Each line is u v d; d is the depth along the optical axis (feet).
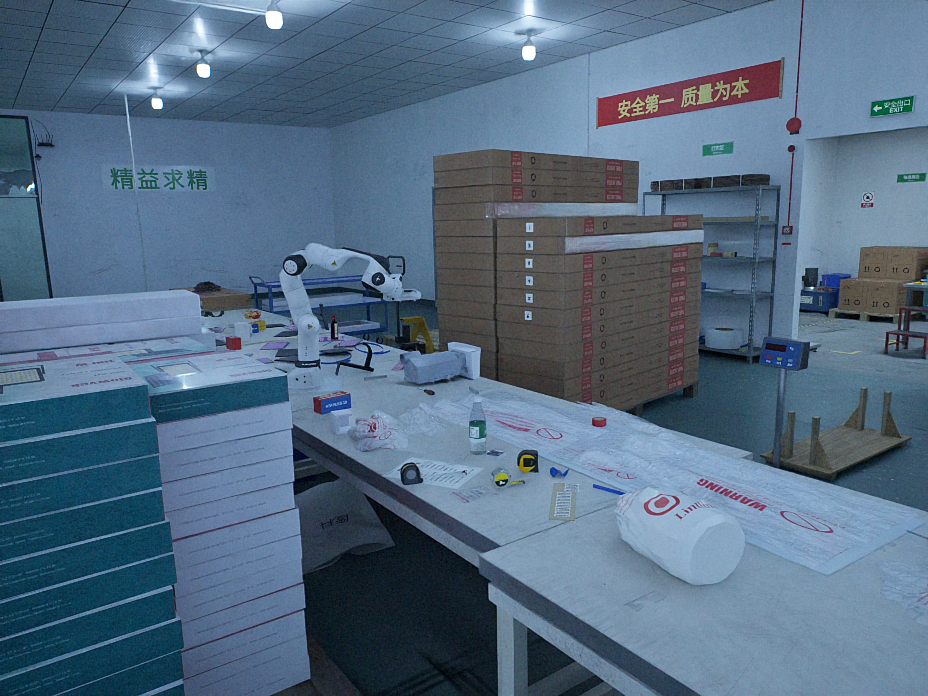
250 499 6.645
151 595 5.379
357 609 9.380
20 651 4.907
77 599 5.082
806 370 22.891
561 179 17.538
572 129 31.078
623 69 28.326
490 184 15.808
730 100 24.604
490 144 35.942
